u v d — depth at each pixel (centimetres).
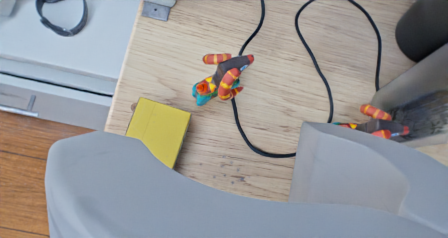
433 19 35.2
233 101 37.7
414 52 40.1
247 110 38.1
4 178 103.5
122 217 6.4
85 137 11.5
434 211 7.5
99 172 8.2
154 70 37.9
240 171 36.6
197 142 36.7
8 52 51.4
